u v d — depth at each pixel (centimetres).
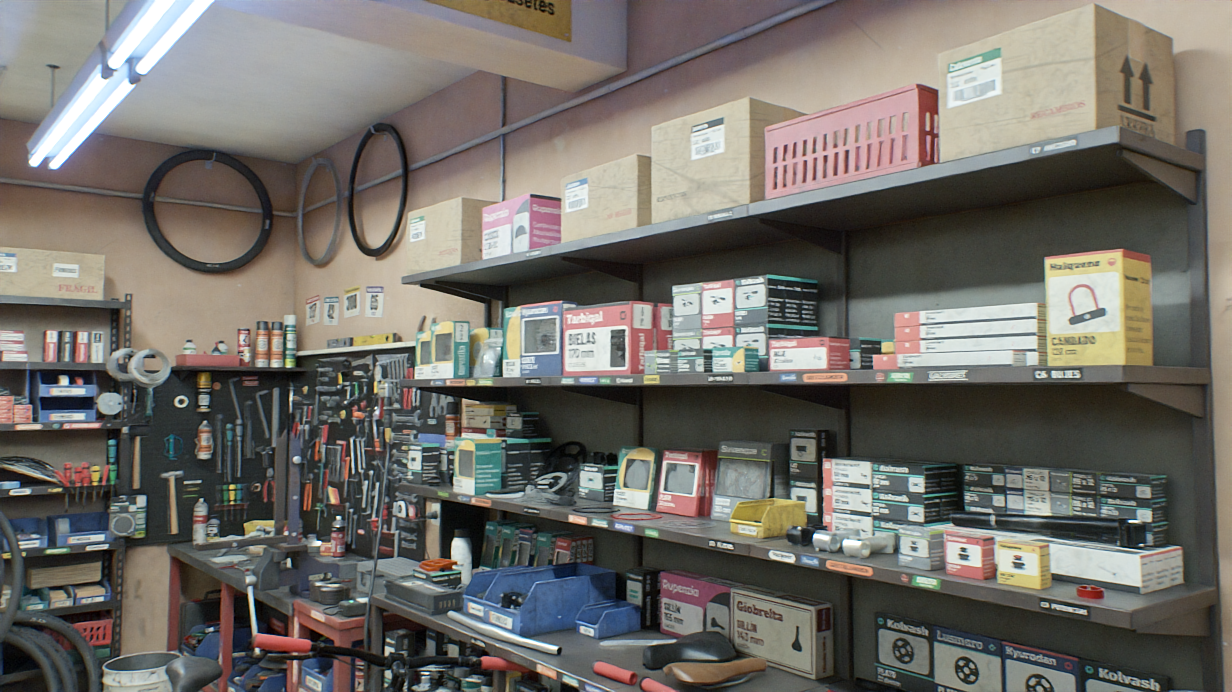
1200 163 176.3
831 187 202.4
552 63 308.5
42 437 472.9
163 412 505.5
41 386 446.7
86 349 467.9
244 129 483.7
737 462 255.3
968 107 180.7
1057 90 166.9
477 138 387.0
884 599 229.7
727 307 243.5
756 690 226.8
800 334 239.8
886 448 230.6
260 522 530.3
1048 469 190.9
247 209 535.5
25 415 444.1
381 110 449.5
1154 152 164.8
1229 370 174.6
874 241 235.4
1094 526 178.3
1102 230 192.5
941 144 185.2
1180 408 170.0
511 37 287.7
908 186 189.3
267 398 538.8
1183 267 180.8
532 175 358.4
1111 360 165.5
